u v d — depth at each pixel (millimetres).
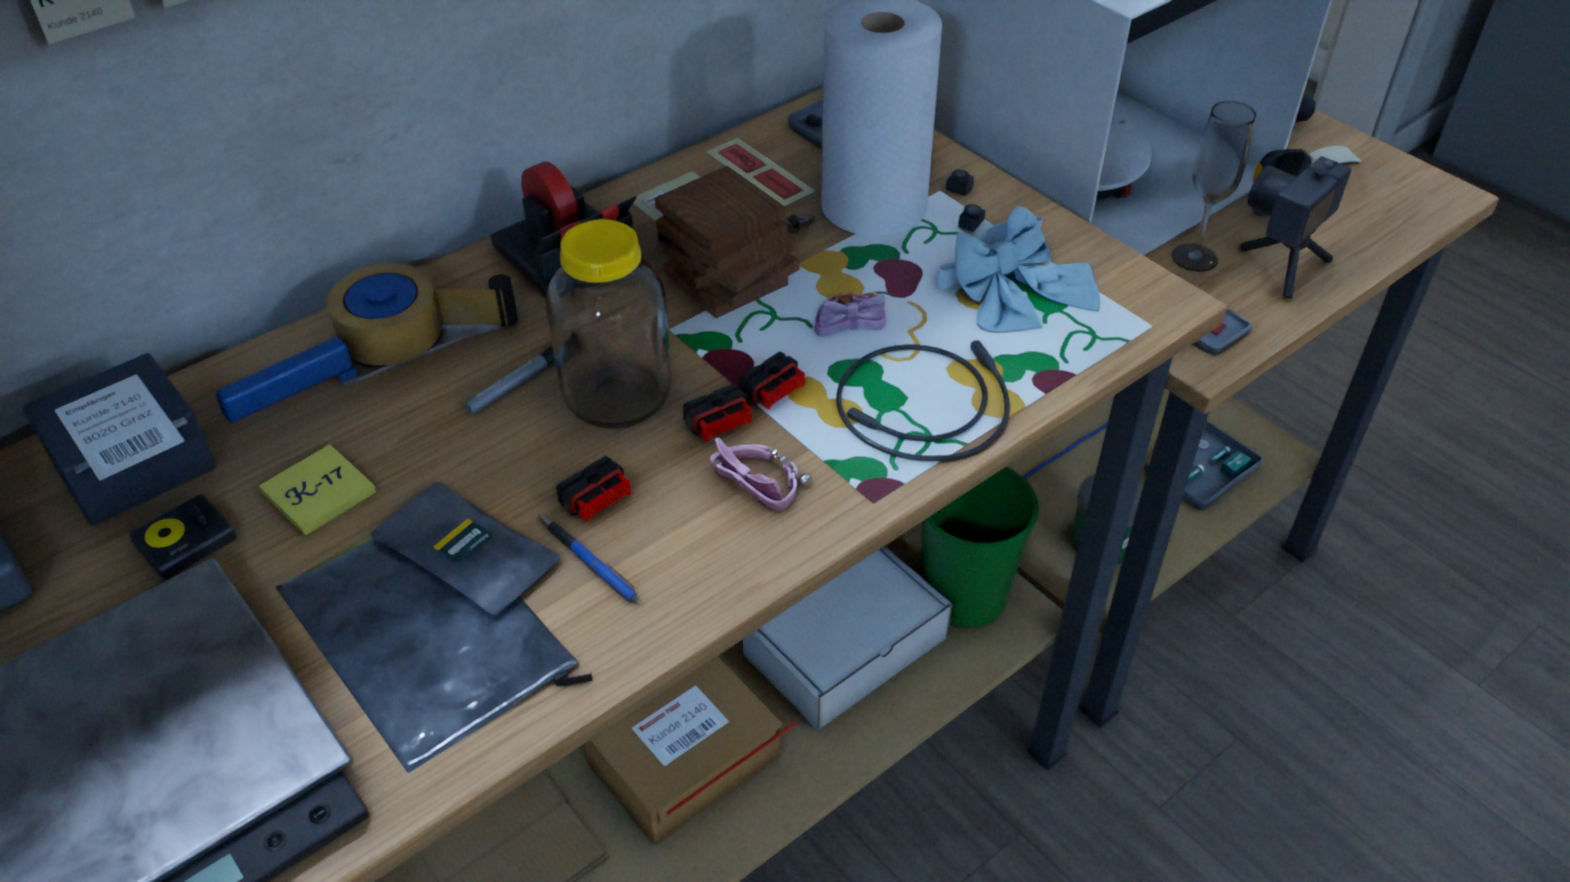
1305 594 2314
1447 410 2634
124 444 1204
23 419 1340
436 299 1404
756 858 1649
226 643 1106
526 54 1484
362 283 1401
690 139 1716
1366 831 2000
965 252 1442
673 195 1434
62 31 1142
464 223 1558
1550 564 2359
